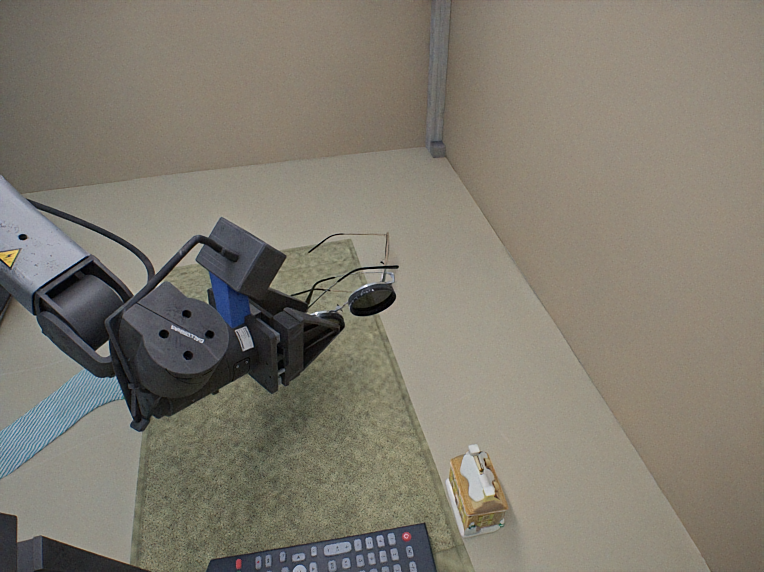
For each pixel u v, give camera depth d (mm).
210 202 954
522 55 671
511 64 707
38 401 600
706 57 374
